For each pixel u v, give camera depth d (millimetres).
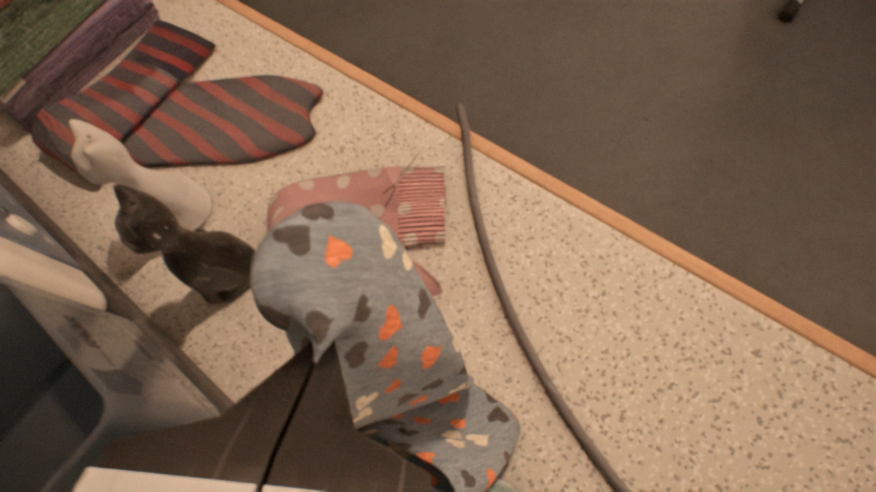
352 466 129
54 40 478
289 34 494
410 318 216
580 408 328
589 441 314
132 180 372
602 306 348
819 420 302
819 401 306
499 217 386
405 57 1606
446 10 1646
